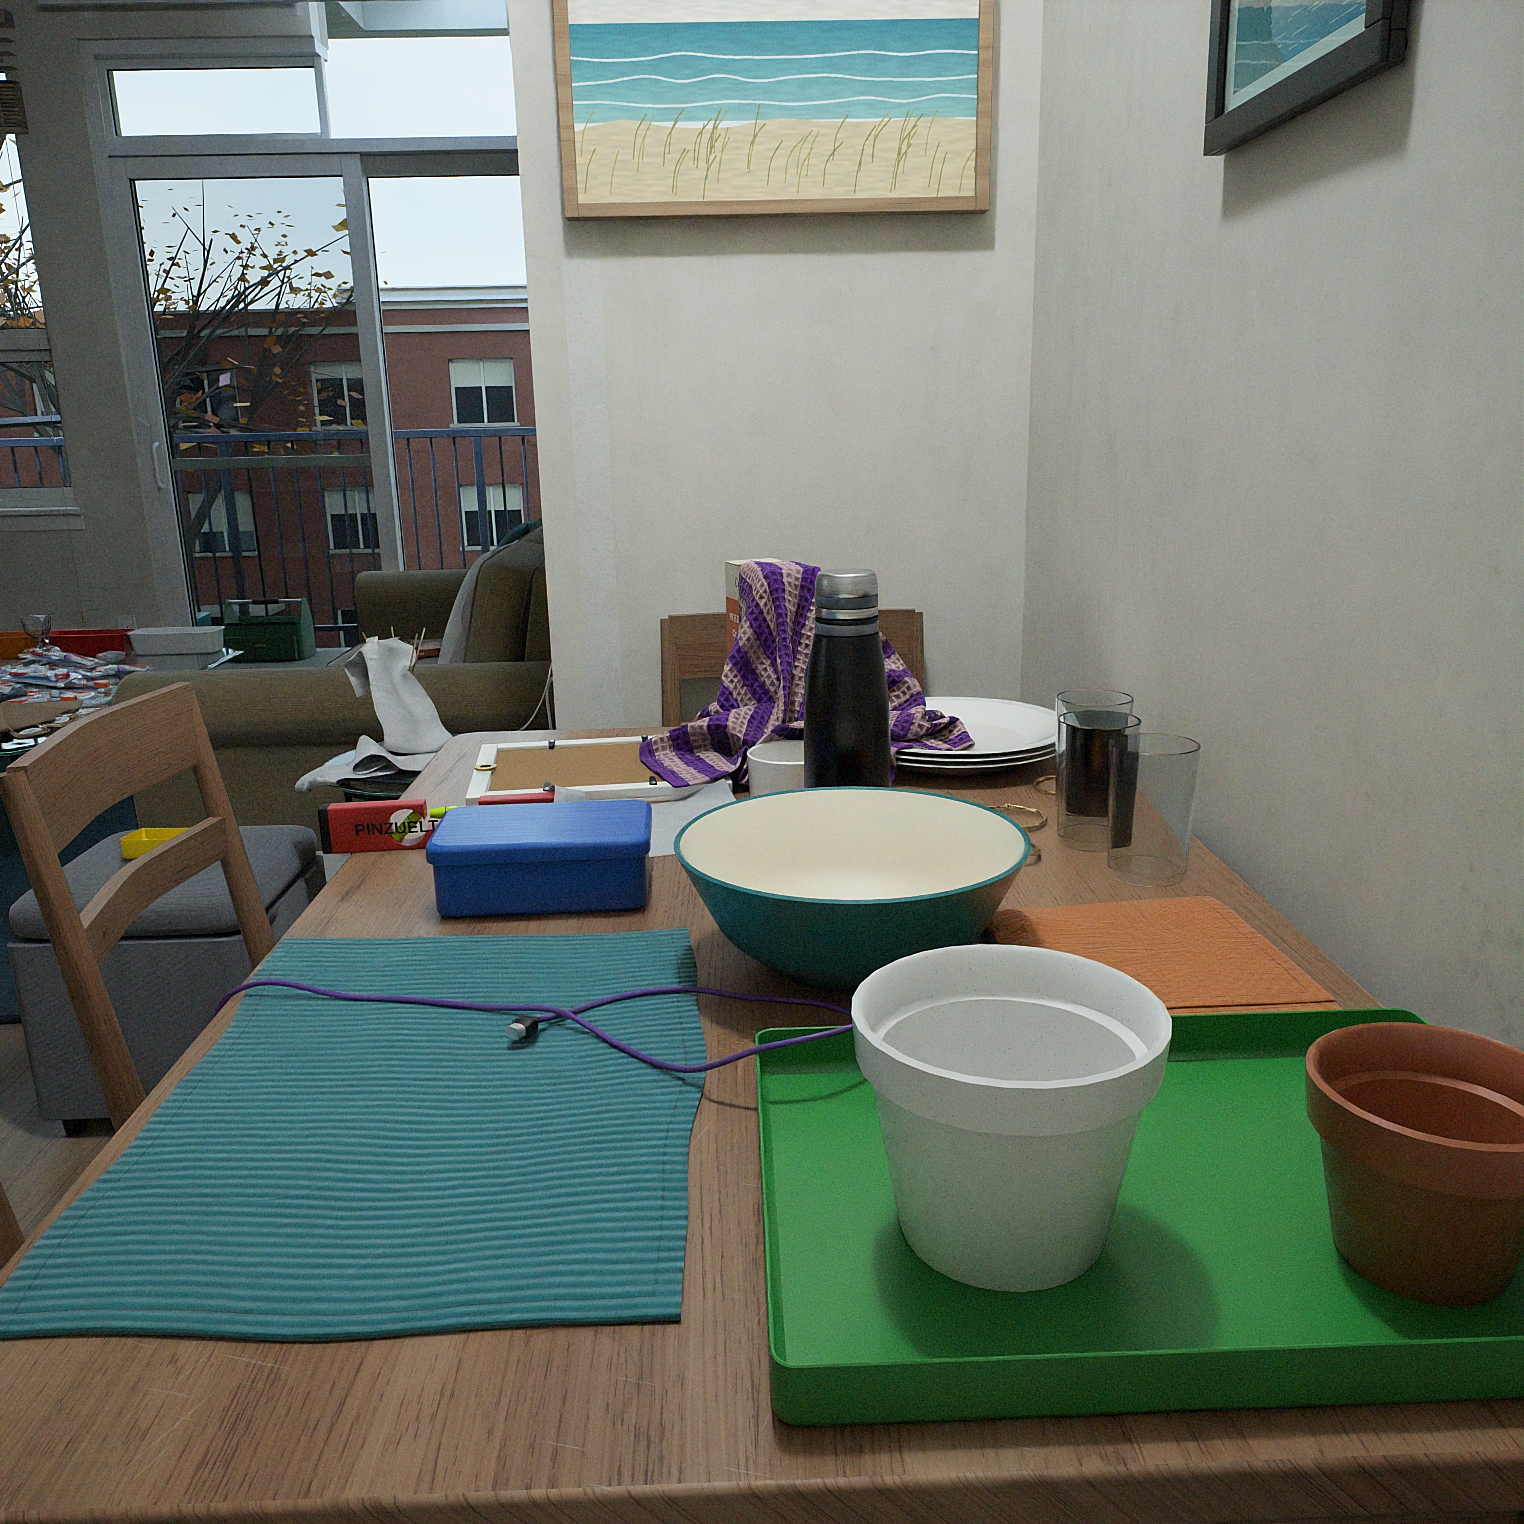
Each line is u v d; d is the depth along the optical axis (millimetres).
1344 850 901
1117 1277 556
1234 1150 648
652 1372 512
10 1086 2258
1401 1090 591
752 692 1421
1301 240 941
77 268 4645
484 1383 508
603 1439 479
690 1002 823
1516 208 686
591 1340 531
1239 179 1050
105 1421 493
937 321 1759
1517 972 704
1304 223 935
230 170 4611
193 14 4439
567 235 1716
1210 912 912
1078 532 1562
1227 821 1114
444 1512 454
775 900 764
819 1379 474
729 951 910
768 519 1824
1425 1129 590
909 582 1853
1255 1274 556
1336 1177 550
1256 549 1036
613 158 1670
